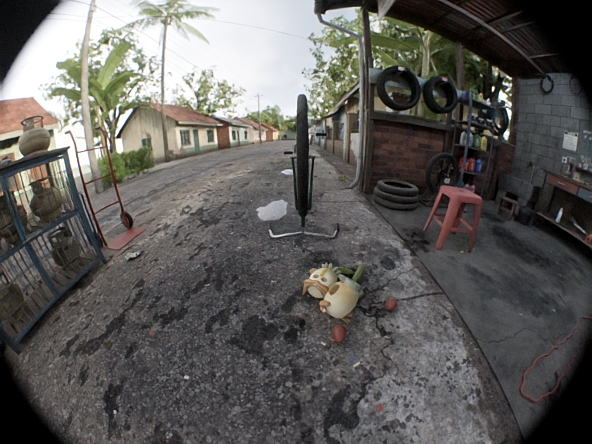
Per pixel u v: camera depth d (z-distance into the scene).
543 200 1.391
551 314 0.396
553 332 0.308
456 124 1.988
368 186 2.421
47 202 0.617
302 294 0.906
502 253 1.023
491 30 0.750
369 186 2.485
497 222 1.554
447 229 1.112
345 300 0.688
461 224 1.549
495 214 1.770
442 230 1.149
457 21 1.013
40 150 0.513
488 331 0.523
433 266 1.025
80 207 0.825
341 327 0.663
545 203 1.354
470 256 1.062
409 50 3.628
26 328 0.298
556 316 0.363
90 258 0.969
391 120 1.982
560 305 0.396
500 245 1.128
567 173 0.872
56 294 0.577
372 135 2.117
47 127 2.221
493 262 0.951
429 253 1.157
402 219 1.692
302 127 0.628
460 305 0.710
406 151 2.216
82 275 0.813
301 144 0.637
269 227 1.533
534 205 1.535
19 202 1.858
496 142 1.835
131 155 5.353
